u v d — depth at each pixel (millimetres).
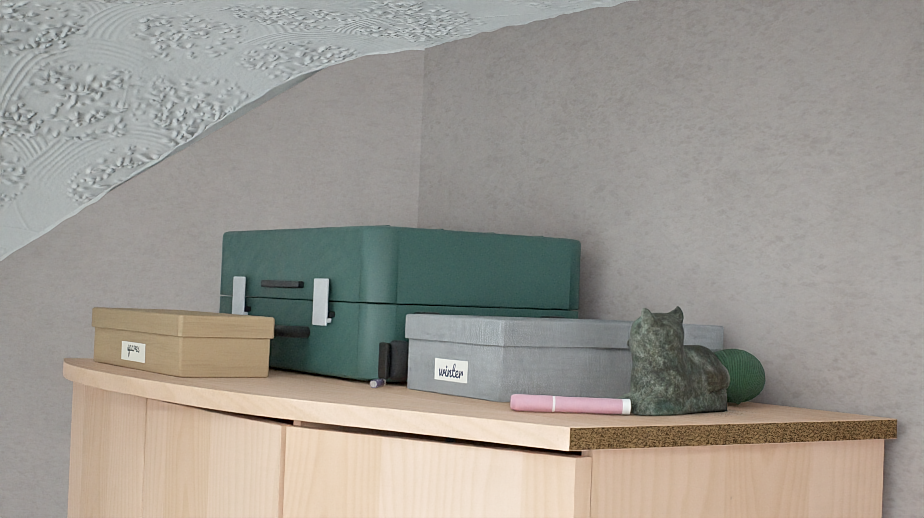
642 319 1467
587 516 1318
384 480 1430
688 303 1855
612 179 1999
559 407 1438
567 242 1941
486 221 2259
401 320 1794
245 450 1570
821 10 1685
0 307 2586
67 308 2559
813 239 1679
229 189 2505
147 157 2521
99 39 2268
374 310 1785
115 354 1962
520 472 1342
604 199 2012
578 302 1963
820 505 1491
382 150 2452
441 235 1828
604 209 2011
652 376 1474
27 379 2569
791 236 1708
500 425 1337
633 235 1955
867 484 1532
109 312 1978
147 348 1861
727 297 1795
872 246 1603
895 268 1574
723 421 1418
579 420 1366
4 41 2211
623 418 1410
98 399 1970
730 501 1418
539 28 2165
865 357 1604
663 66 1920
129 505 1842
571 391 1616
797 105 1711
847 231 1635
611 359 1649
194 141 2539
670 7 1914
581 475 1314
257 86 2485
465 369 1619
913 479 1539
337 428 1541
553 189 2114
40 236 2575
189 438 1687
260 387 1649
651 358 1473
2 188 2461
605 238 2006
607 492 1331
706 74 1848
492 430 1342
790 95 1721
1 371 2580
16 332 2577
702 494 1397
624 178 1978
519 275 1896
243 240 2103
